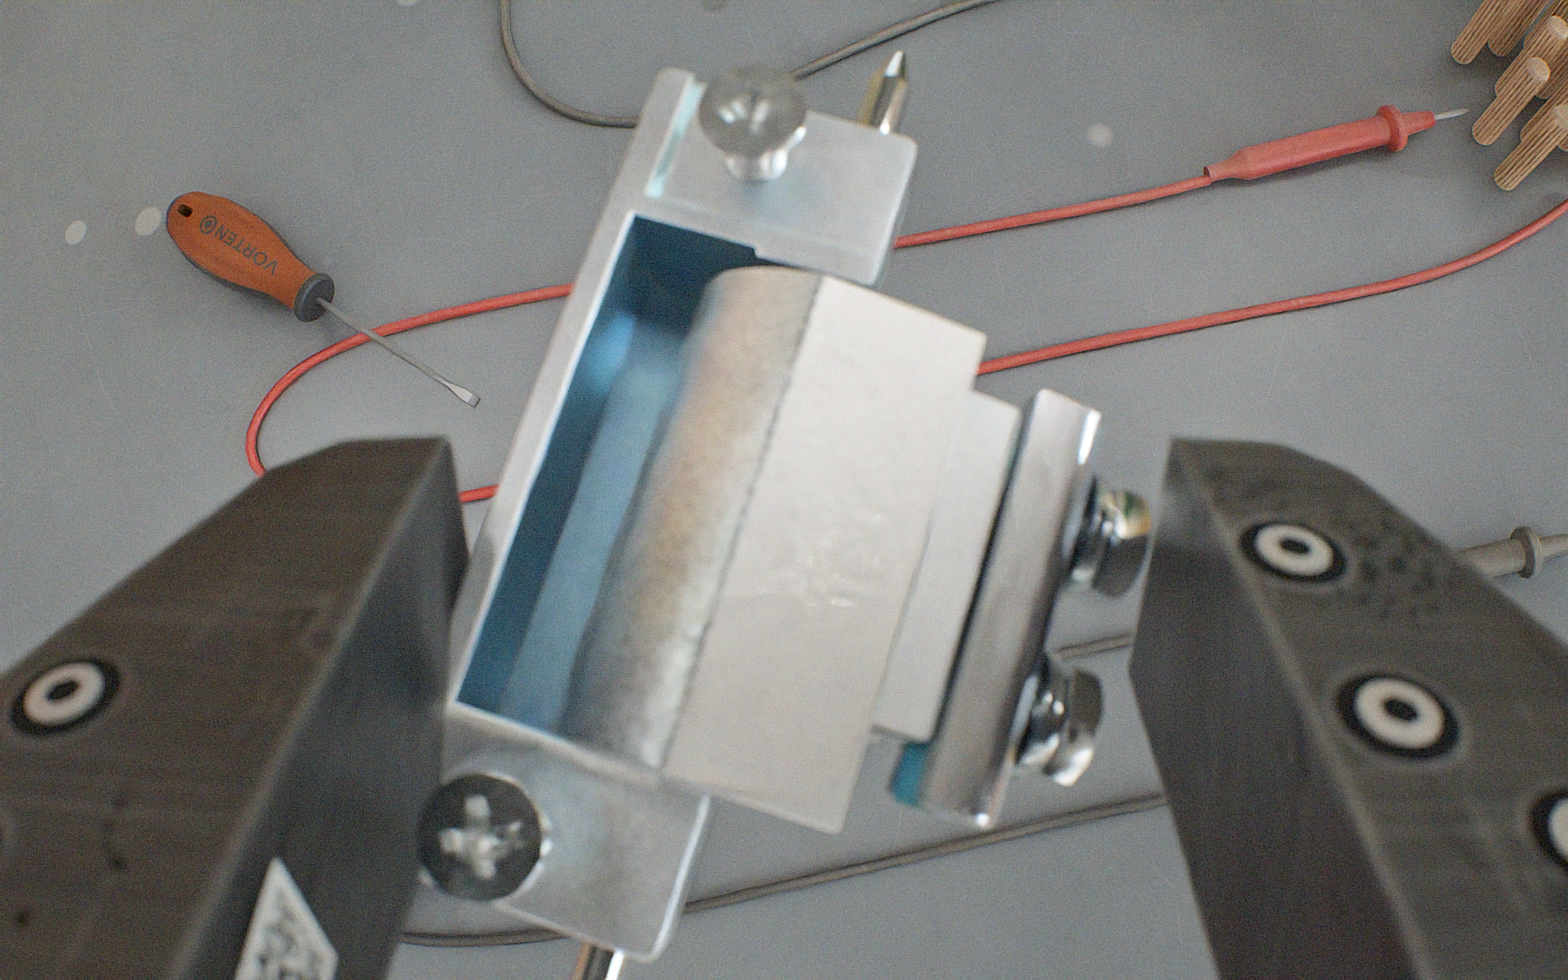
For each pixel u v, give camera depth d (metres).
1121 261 0.373
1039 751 0.097
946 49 0.394
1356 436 0.355
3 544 0.402
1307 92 0.377
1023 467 0.099
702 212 0.107
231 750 0.068
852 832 0.351
